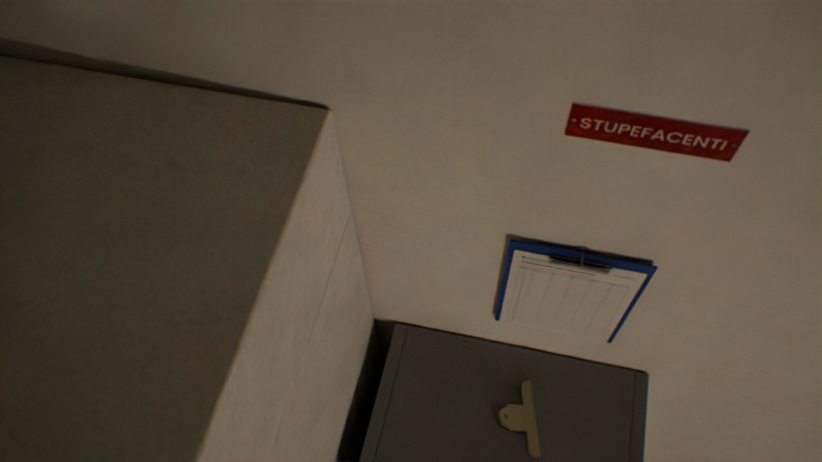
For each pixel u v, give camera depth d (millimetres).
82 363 719
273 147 860
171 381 708
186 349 725
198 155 855
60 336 734
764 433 1602
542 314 1270
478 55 758
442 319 1434
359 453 1660
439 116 864
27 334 736
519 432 1368
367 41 777
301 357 969
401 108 867
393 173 999
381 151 957
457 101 832
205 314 745
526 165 912
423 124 885
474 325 1424
